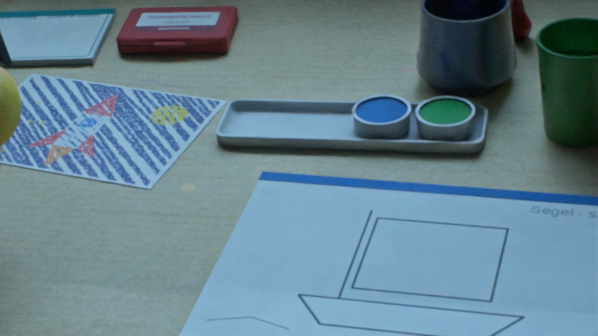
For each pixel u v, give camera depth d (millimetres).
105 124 1208
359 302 950
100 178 1132
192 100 1230
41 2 1438
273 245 1017
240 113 1198
